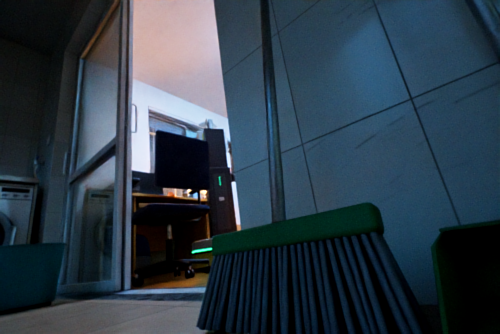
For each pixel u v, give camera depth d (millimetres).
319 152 488
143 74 3412
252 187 587
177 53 3149
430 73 385
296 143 526
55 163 2039
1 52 2588
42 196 2064
